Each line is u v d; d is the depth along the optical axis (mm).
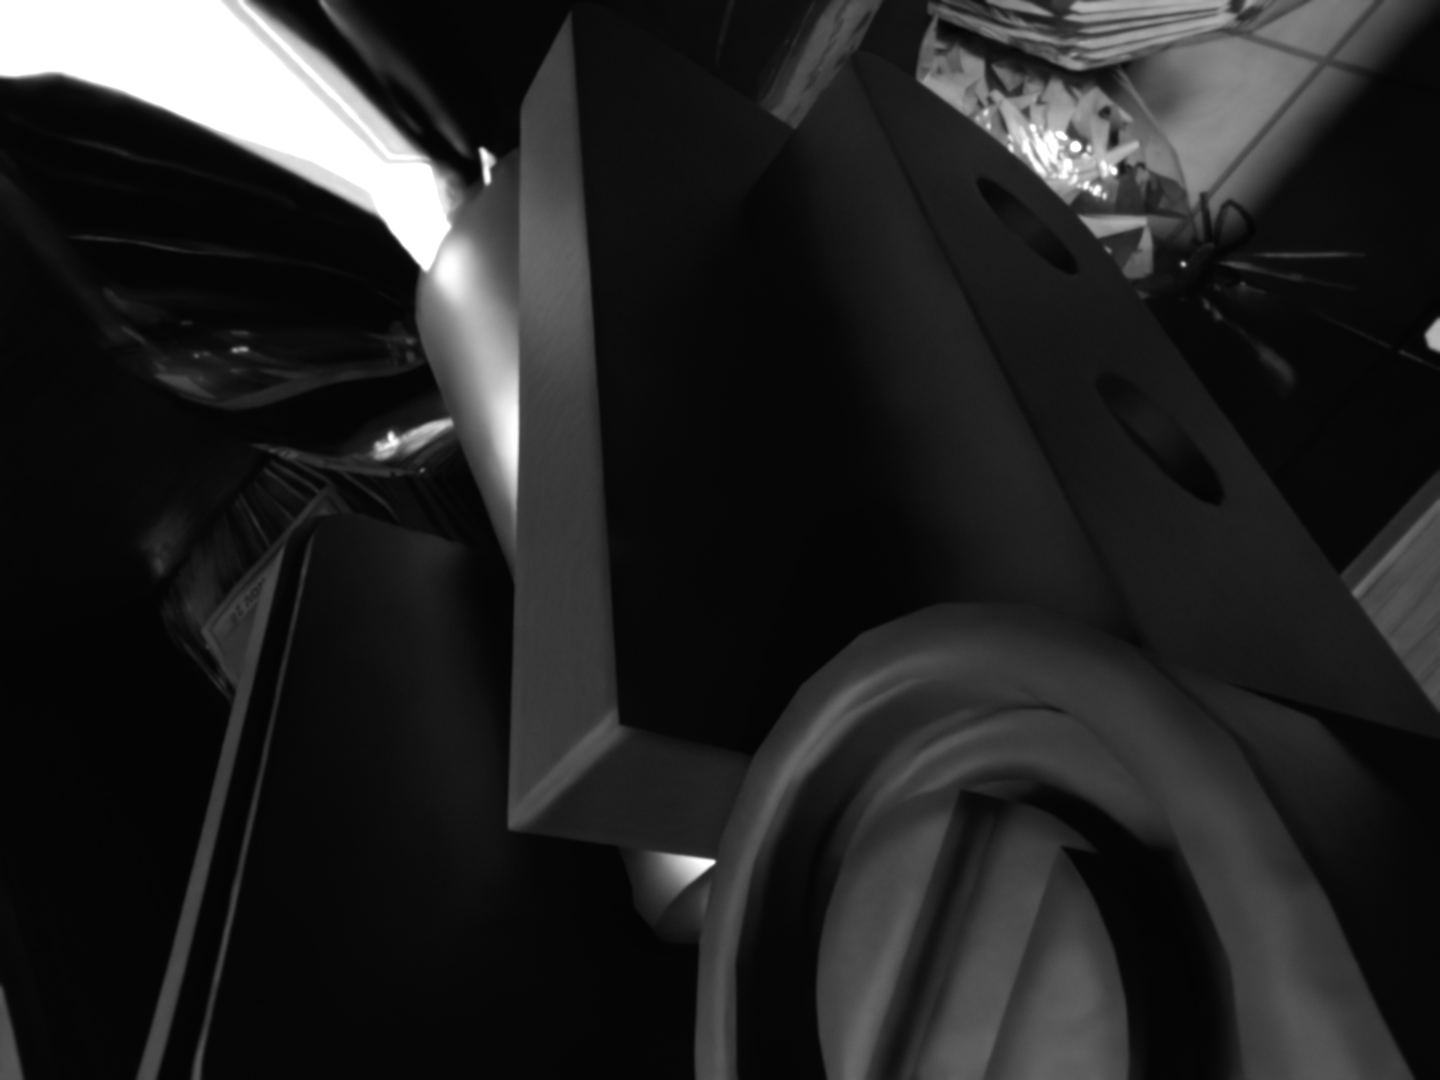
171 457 333
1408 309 394
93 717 348
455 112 66
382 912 53
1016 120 327
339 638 62
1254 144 441
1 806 294
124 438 318
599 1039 56
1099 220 330
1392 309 396
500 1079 51
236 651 321
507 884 58
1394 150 414
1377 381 391
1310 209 422
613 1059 55
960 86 334
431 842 57
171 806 338
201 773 363
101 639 358
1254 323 418
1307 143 430
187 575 349
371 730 59
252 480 357
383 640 63
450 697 64
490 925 56
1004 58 335
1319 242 416
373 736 59
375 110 66
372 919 52
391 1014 50
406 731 60
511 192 66
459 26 64
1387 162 414
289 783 54
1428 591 150
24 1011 247
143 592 357
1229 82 454
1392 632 150
